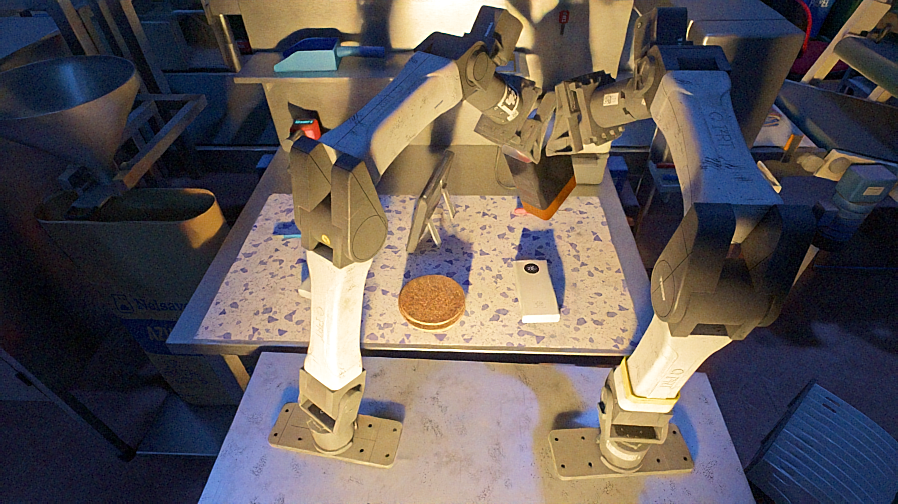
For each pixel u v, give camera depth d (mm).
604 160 1157
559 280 971
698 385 786
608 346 850
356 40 1183
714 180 403
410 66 553
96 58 1044
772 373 1759
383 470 697
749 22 1282
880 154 1642
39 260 1240
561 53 1181
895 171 1613
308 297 947
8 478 1546
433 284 930
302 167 495
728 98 464
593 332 873
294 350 876
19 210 1184
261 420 759
